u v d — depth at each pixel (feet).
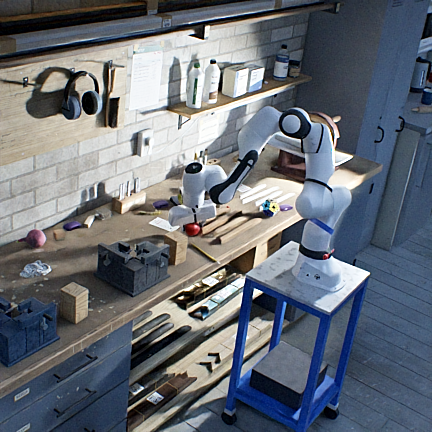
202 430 10.388
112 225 9.745
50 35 7.596
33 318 7.023
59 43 7.737
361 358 12.332
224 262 9.374
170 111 10.767
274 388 10.001
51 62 8.463
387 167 15.066
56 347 7.321
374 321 13.386
